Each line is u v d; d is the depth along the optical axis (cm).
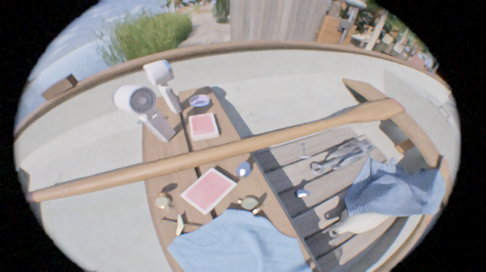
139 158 41.7
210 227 21.8
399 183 31.1
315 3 53.6
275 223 22.5
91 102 37.7
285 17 87.4
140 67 36.8
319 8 55.3
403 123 42.0
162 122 28.6
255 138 30.1
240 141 29.6
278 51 48.1
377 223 24.4
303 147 51.4
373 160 47.0
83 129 41.4
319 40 81.9
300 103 61.0
